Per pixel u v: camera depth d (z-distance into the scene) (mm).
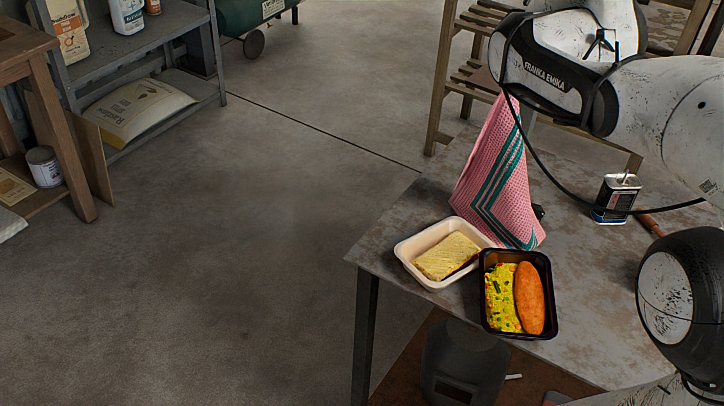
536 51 663
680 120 503
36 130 2616
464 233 1271
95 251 2376
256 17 3490
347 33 3858
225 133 2998
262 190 2685
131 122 2745
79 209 2453
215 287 2262
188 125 3038
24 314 2139
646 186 2803
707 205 2717
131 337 2083
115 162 2796
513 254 1180
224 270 2326
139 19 2652
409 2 4250
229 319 2154
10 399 1895
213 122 3066
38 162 2322
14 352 2022
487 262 1185
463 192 1302
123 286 2250
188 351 2049
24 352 2024
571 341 1103
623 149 2435
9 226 2239
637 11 722
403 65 3574
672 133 511
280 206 2611
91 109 2823
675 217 1368
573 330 1122
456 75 2810
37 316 2135
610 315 1152
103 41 2596
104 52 2525
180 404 1903
